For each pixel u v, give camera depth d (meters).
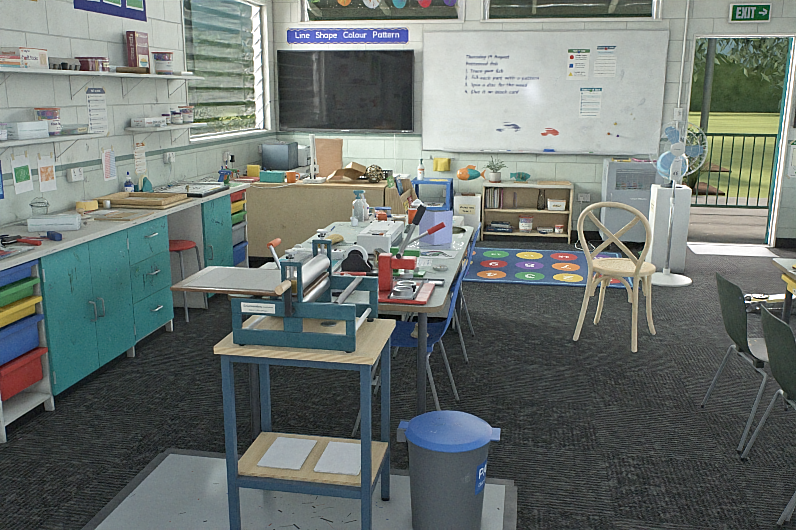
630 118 7.282
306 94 7.724
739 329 3.151
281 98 7.780
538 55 7.297
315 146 6.227
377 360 3.165
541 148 7.495
